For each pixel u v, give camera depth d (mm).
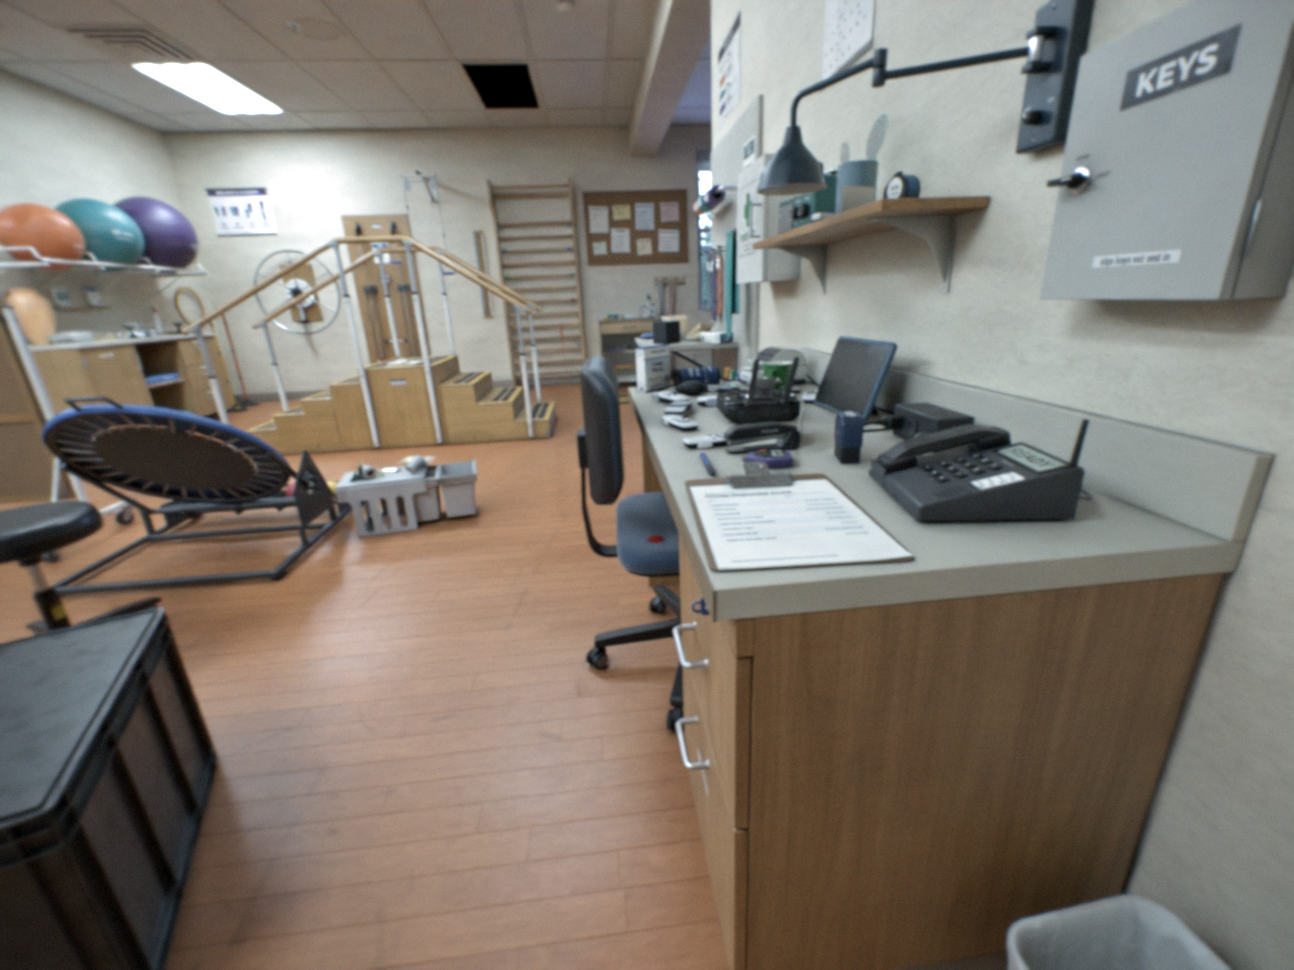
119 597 2161
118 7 3440
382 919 985
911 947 785
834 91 1538
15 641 1109
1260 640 618
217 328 6434
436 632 1842
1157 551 614
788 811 677
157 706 1088
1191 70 574
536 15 3758
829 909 741
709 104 5671
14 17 3511
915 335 1236
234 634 1879
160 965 919
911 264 1232
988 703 657
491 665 1662
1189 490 660
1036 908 788
